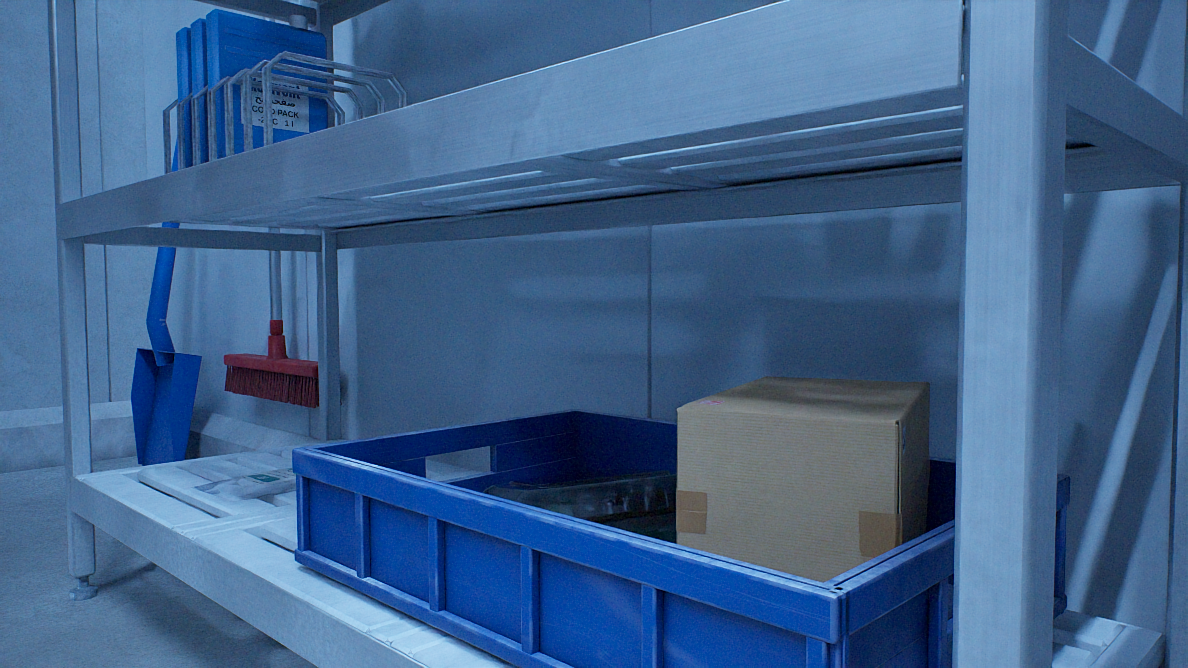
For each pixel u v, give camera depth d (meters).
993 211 0.339
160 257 2.160
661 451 1.012
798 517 0.574
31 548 1.601
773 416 0.579
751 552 0.589
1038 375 0.333
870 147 0.718
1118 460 0.782
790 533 0.577
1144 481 0.769
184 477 1.294
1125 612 0.783
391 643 0.690
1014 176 0.333
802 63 0.396
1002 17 0.333
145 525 1.074
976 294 0.345
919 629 0.530
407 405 1.611
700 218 1.011
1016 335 0.335
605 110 0.485
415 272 1.574
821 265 0.987
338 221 1.439
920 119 0.605
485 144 0.563
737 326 1.073
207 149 1.199
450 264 1.496
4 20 2.291
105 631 1.206
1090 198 0.790
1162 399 0.756
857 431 0.555
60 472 2.282
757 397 0.657
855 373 0.963
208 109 1.136
